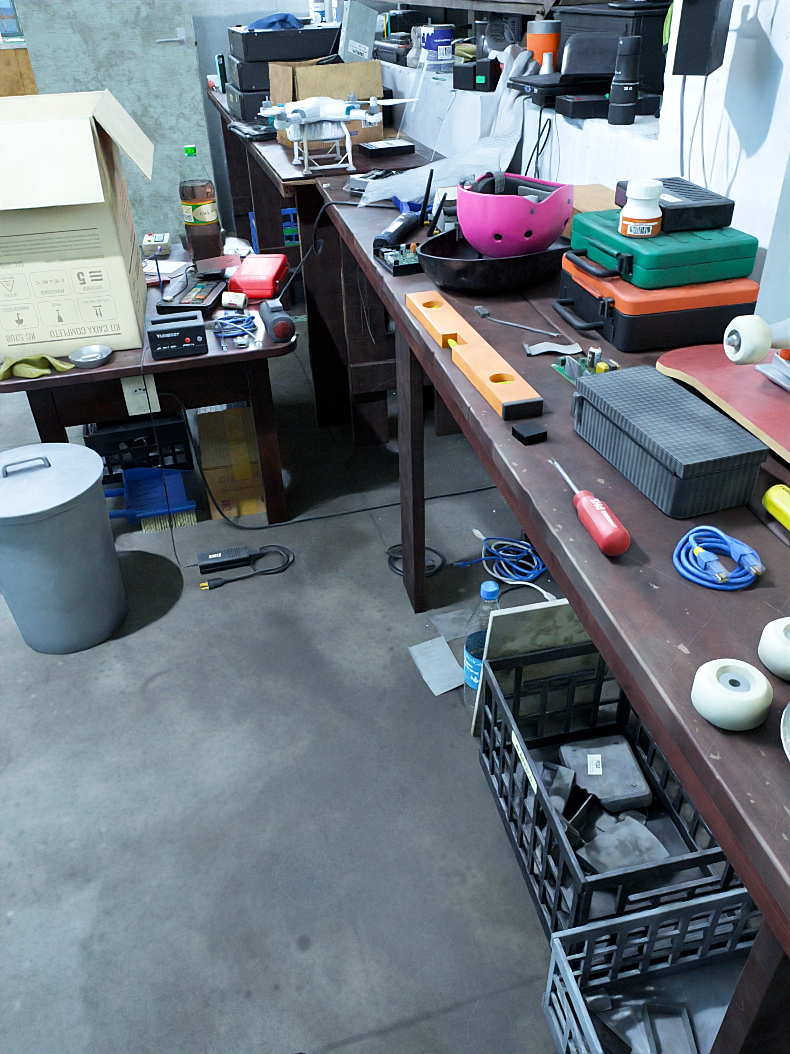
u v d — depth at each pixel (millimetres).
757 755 578
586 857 1342
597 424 925
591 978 1247
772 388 952
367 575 2093
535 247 1381
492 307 1350
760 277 1316
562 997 1103
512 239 1353
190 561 2166
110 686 1792
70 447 1848
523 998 1226
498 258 1317
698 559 742
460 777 1563
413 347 1417
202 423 2457
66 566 1749
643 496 861
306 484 2473
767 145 1249
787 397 931
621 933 1134
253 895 1376
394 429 2751
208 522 2317
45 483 1701
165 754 1631
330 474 2518
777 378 958
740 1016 684
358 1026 1200
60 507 1667
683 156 1307
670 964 1219
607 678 1535
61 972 1279
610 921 1115
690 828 1394
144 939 1318
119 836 1478
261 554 2154
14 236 1760
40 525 1669
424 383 2557
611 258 1216
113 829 1491
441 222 1638
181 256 2587
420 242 1682
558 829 1156
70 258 1809
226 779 1576
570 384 1095
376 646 1872
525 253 1389
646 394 911
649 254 1129
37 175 1674
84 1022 1216
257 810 1515
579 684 1527
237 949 1300
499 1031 1189
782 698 622
